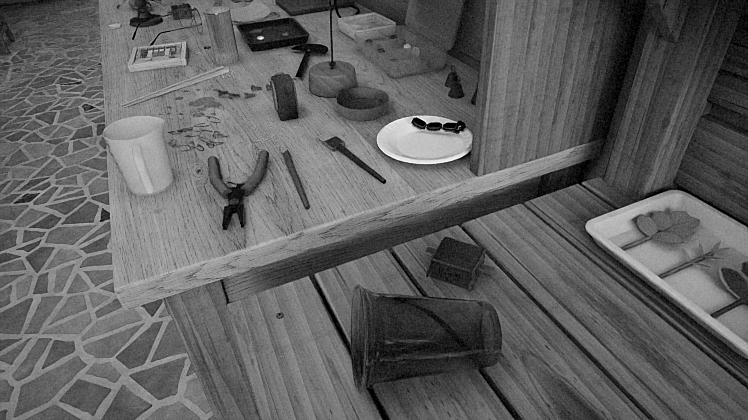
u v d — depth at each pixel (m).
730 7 0.514
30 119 2.952
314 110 0.876
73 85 3.363
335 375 0.462
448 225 0.779
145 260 0.569
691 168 0.631
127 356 1.546
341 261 0.718
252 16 1.347
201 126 0.837
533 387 0.445
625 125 0.644
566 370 0.459
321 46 1.124
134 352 1.558
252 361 0.477
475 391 0.444
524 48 0.598
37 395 1.444
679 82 0.561
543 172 0.746
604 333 0.491
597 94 0.702
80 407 1.409
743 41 0.534
